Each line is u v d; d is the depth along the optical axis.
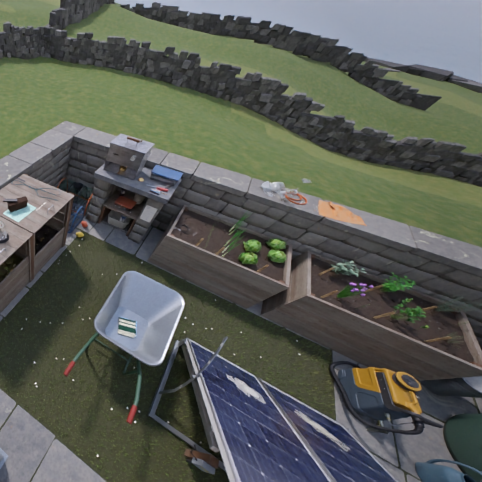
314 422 1.610
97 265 2.831
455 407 1.970
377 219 2.119
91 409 1.911
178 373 2.094
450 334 1.809
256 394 1.652
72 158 3.299
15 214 2.102
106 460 1.716
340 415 1.918
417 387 1.697
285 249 2.426
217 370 1.759
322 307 2.032
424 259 1.936
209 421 1.268
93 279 2.703
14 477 1.647
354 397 1.911
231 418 1.276
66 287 2.629
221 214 2.639
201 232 2.551
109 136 3.045
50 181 3.194
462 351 1.798
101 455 1.732
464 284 1.898
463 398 2.013
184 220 2.671
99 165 3.122
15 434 1.798
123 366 2.121
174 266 2.690
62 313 2.432
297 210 2.202
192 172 2.546
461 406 1.976
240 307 2.517
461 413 1.944
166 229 3.097
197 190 2.611
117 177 2.602
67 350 2.199
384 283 2.166
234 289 2.429
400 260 2.024
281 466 1.088
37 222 2.048
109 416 1.884
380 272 2.163
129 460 1.718
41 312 2.434
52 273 2.744
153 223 3.245
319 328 2.177
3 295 2.225
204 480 1.659
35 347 2.211
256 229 2.531
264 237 2.499
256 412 1.434
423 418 1.556
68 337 2.262
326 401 1.980
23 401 1.936
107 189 2.779
